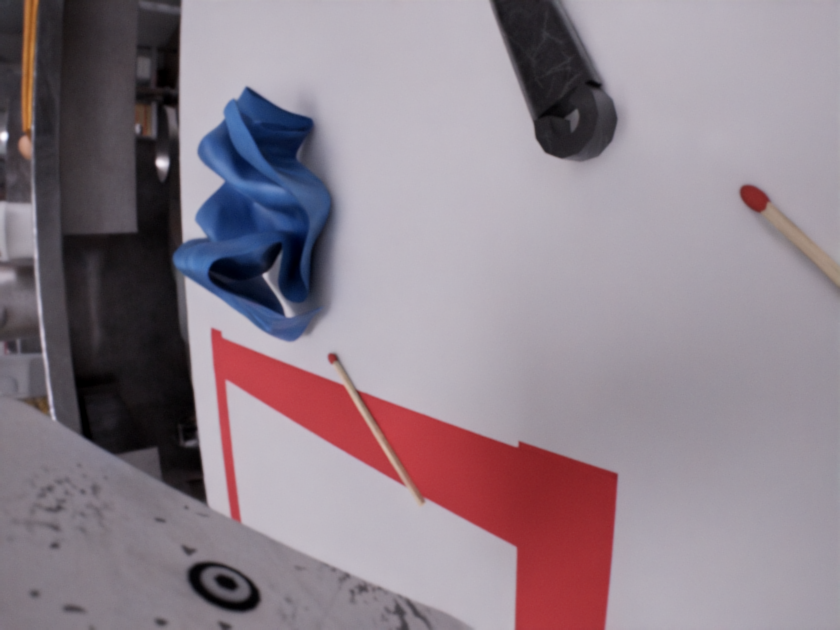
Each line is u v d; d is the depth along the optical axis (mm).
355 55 234
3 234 591
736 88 107
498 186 170
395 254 220
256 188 258
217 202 289
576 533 154
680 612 127
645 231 130
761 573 109
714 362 118
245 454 423
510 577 180
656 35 121
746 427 112
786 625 104
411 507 227
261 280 317
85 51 693
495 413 180
